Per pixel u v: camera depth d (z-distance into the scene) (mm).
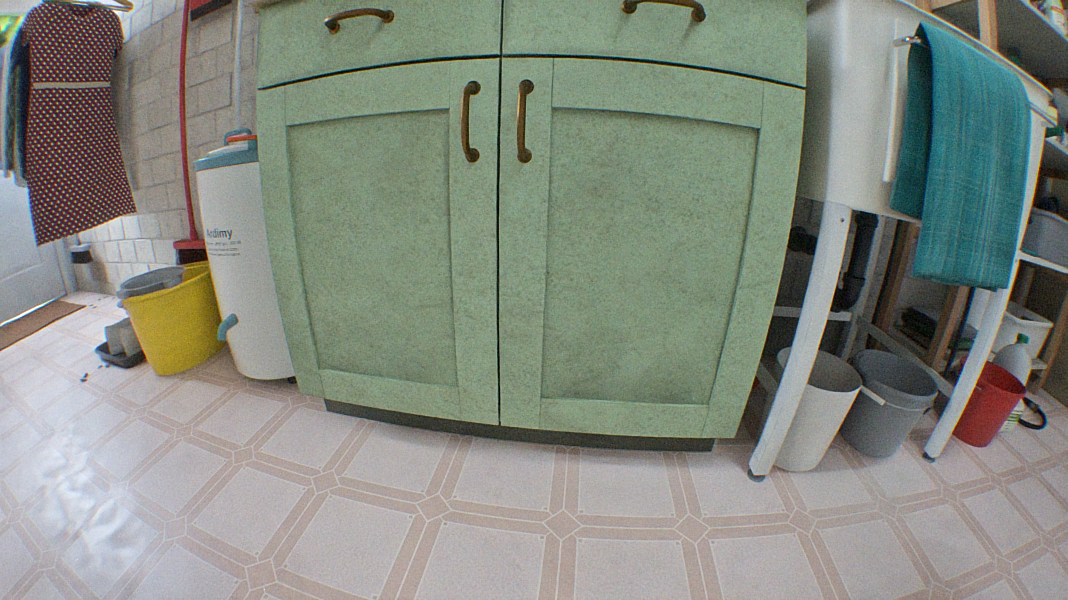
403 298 624
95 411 640
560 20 441
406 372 677
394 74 488
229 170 671
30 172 623
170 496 499
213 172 665
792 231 982
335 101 509
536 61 466
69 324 1069
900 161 382
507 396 660
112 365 851
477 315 611
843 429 740
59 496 378
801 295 1056
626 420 652
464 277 590
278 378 872
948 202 332
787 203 491
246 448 668
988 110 271
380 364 679
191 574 378
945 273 368
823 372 722
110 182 1013
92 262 1396
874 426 646
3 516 254
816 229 979
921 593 338
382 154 541
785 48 411
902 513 500
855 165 426
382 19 455
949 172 318
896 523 483
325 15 457
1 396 527
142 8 872
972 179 312
